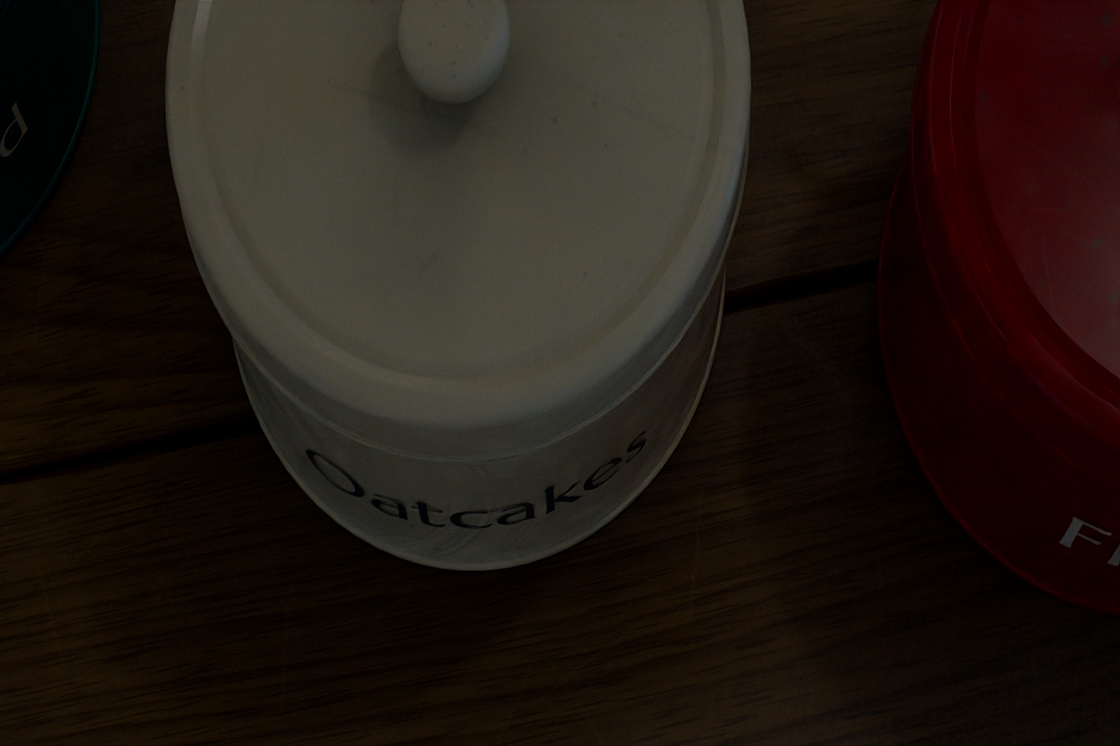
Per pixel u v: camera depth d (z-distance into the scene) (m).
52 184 0.613
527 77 0.517
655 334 0.504
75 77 0.607
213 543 0.592
